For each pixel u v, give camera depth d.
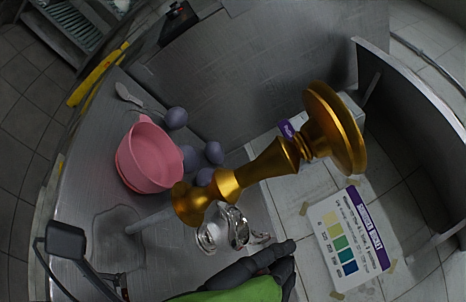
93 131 0.240
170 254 0.265
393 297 0.253
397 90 0.360
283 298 0.135
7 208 0.400
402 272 0.275
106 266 0.161
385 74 0.379
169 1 1.256
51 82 0.894
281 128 0.526
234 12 0.356
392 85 0.372
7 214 0.389
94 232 0.172
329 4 0.357
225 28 0.388
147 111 0.412
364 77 0.500
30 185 0.582
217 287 0.121
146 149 0.326
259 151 0.697
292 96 0.602
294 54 0.477
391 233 0.348
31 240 0.372
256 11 0.364
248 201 0.599
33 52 0.726
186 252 0.300
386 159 0.442
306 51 0.474
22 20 0.551
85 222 0.168
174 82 0.471
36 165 0.657
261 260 0.153
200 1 0.442
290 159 0.138
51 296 0.081
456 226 0.176
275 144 0.148
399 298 0.240
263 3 0.349
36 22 0.648
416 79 0.264
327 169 0.536
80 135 0.213
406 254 0.293
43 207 0.325
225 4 0.336
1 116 0.464
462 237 0.170
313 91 0.125
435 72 0.401
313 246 0.452
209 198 0.171
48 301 0.076
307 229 0.485
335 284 0.365
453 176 0.219
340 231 0.431
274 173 0.150
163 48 0.391
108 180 0.232
